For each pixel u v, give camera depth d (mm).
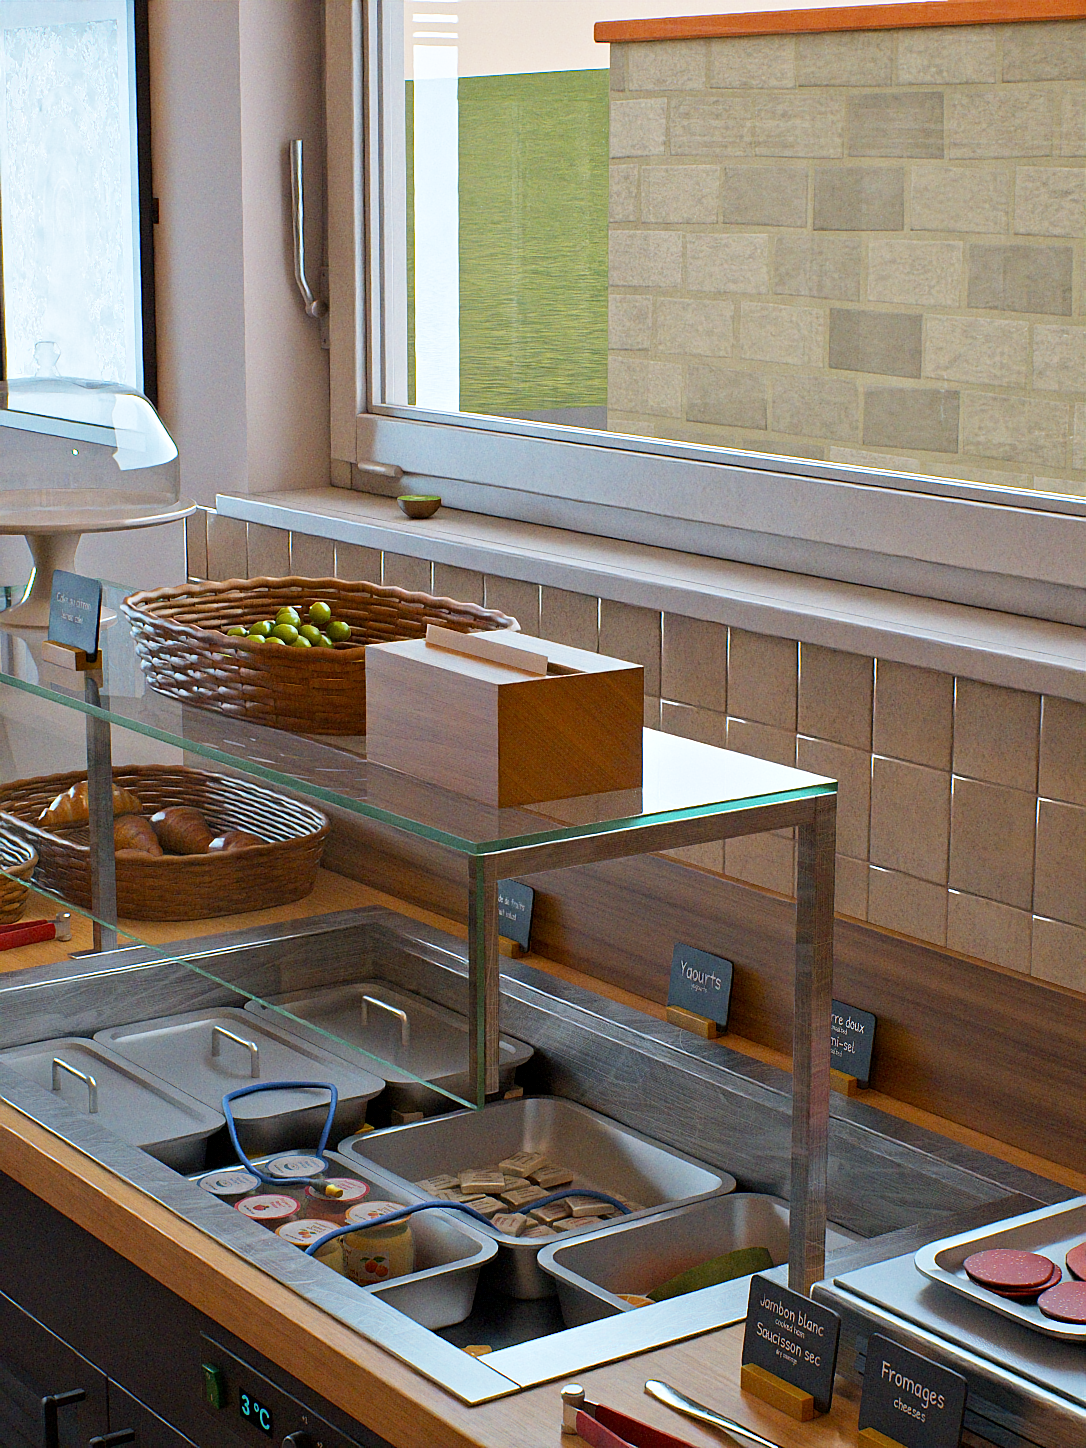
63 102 3562
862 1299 1839
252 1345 2032
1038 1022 2281
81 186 3548
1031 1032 2289
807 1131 1947
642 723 1875
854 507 2558
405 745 1914
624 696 1862
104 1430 2328
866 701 2429
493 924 1749
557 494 2944
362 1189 2460
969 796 2336
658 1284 2412
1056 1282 1827
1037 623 2392
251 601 2345
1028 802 2279
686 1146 2574
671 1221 2418
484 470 3052
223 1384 2123
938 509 2467
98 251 3530
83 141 3528
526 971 2809
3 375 3811
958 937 2368
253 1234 2122
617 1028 2643
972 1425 1743
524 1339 2319
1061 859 2255
